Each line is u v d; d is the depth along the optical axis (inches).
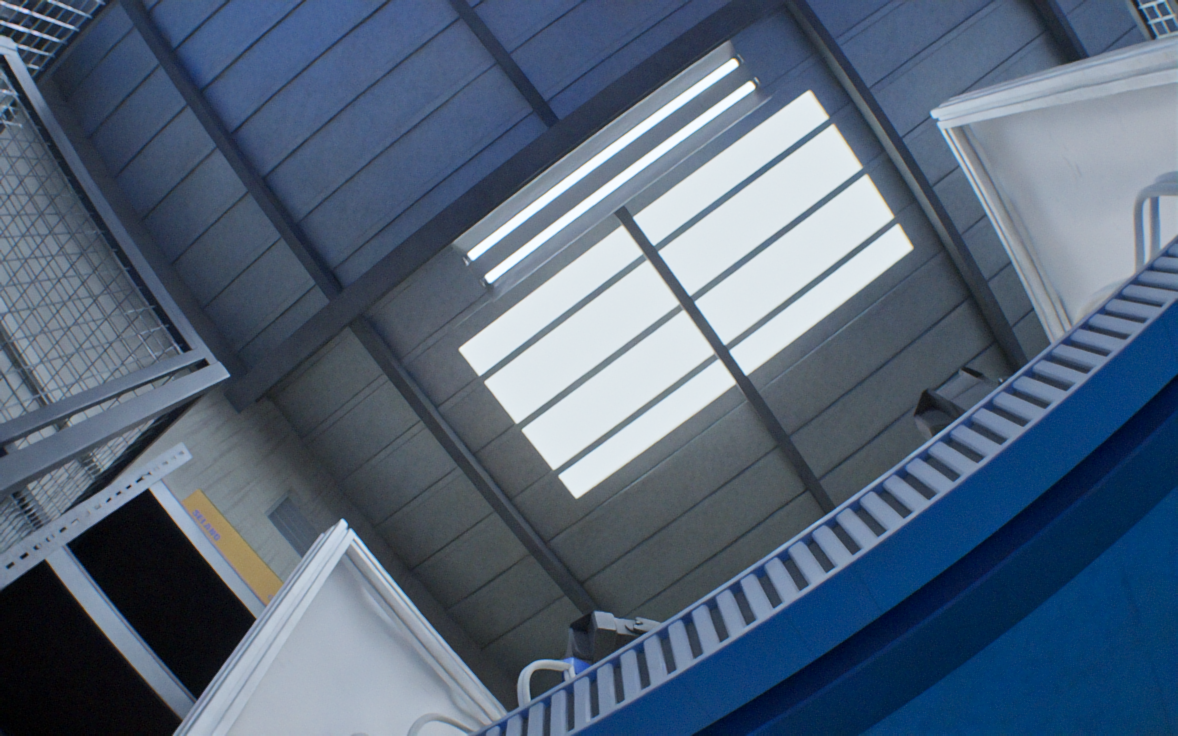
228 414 108.73
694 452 126.69
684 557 130.13
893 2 112.34
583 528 128.89
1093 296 15.11
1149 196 11.40
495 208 113.92
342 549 52.71
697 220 118.95
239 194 117.08
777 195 120.31
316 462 125.07
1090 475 10.83
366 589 55.09
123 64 113.09
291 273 120.47
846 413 125.83
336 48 113.89
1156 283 11.17
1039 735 12.94
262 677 36.18
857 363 124.29
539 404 126.10
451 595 131.00
